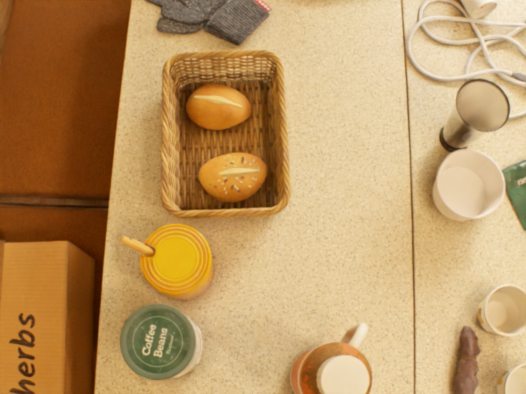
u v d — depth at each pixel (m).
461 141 1.004
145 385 0.966
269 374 0.971
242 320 0.994
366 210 1.042
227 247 1.026
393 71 1.110
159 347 0.828
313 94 1.098
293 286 1.008
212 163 1.011
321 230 1.033
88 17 1.469
